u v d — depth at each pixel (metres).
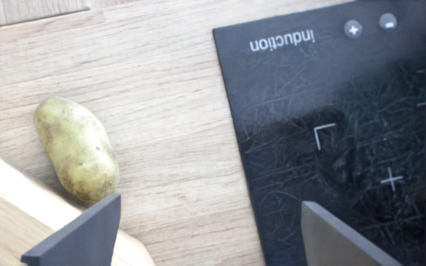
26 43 0.366
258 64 0.382
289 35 0.385
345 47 0.391
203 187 0.377
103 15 0.373
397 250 0.389
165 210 0.373
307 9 0.392
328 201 0.384
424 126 0.396
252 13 0.387
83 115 0.327
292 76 0.384
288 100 0.383
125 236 0.340
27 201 0.230
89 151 0.320
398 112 0.394
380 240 0.387
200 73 0.380
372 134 0.390
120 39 0.374
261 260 0.380
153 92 0.375
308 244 0.138
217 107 0.381
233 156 0.381
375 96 0.392
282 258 0.378
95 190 0.323
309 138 0.384
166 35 0.378
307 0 0.393
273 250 0.377
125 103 0.372
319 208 0.135
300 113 0.384
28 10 0.367
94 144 0.322
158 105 0.375
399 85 0.395
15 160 0.361
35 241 0.214
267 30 0.384
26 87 0.364
